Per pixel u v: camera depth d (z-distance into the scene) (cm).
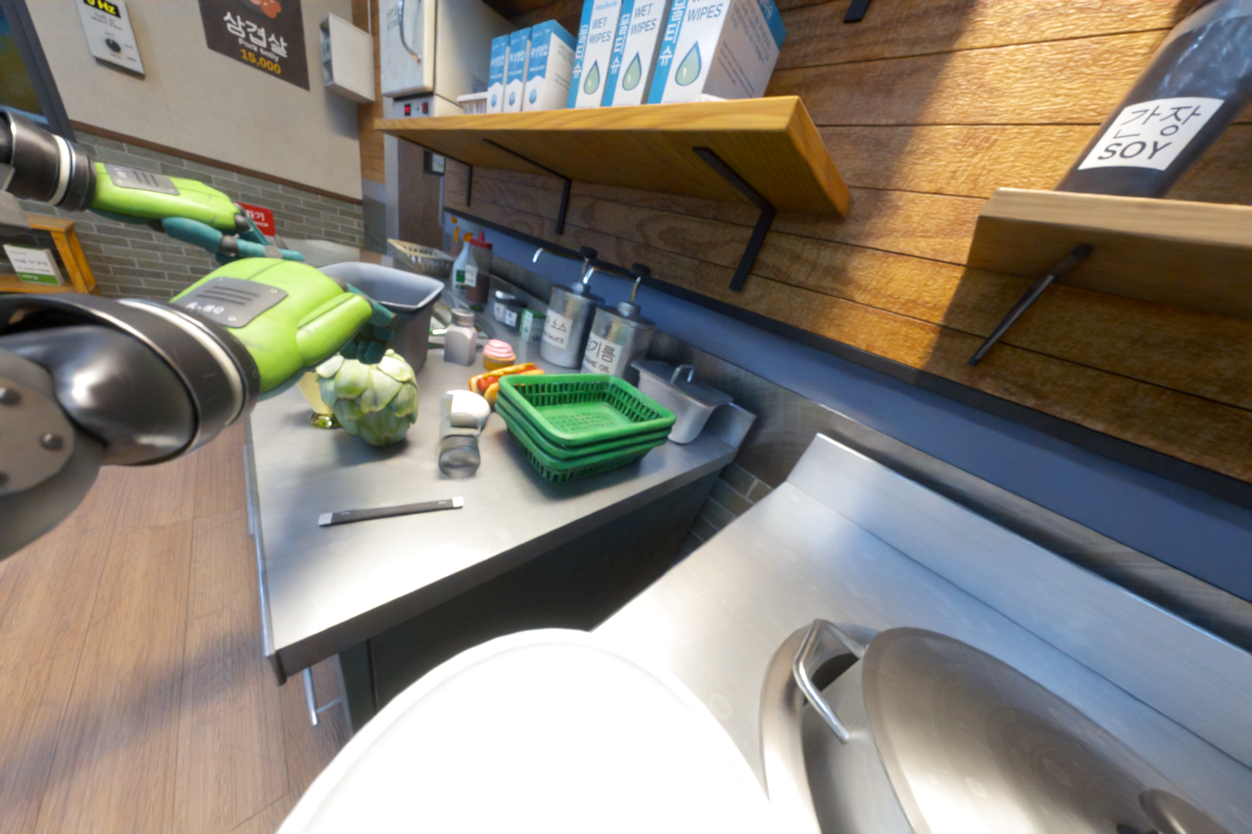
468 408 43.0
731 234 61.1
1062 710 23.9
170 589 89.8
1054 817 16.9
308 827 8.0
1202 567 35.4
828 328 52.8
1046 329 38.1
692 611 30.3
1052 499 41.7
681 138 38.9
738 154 38.3
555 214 94.2
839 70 47.3
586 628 62.3
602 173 69.0
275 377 16.6
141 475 115.1
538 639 12.9
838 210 46.3
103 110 168.8
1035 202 25.1
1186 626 33.7
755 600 33.4
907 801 16.9
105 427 9.9
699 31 40.7
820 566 40.9
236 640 84.5
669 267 71.1
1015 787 17.6
